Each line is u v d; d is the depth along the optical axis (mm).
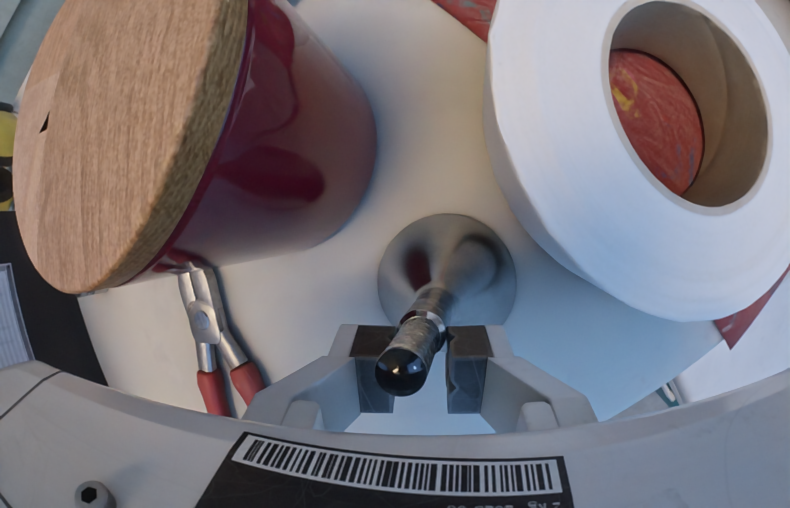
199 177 65
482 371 79
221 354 201
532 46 97
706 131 127
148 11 56
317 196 122
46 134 68
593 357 155
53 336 201
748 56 78
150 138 56
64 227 66
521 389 68
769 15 107
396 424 179
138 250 63
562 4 94
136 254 63
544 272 159
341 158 126
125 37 58
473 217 165
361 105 143
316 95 98
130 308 219
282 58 77
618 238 98
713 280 92
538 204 103
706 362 439
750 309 130
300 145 96
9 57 253
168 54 55
